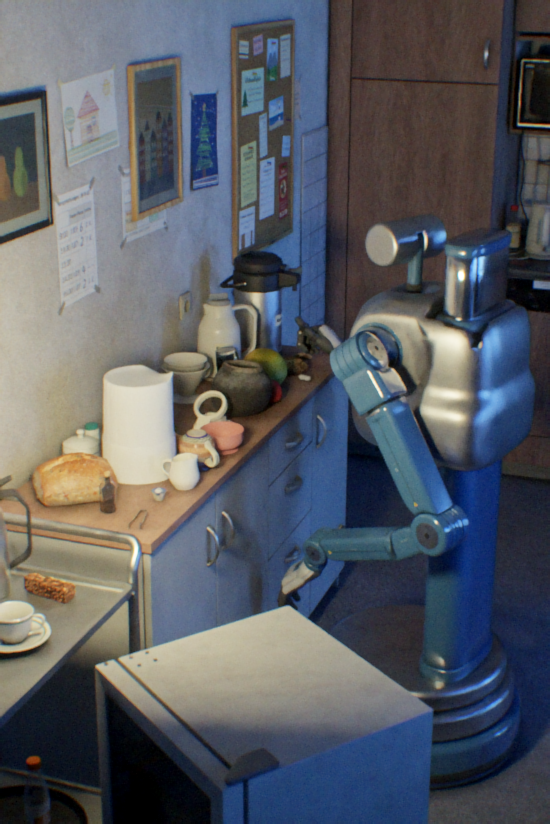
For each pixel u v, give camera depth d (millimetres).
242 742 2307
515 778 3641
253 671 2532
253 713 2395
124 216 3738
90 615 2748
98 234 3602
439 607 3522
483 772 3612
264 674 2522
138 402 3275
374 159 5377
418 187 5353
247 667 2546
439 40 5142
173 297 4134
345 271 5570
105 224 3635
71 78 3360
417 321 3293
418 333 3300
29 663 2563
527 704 3997
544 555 4975
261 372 3809
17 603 2659
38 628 2632
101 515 3155
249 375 3770
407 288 3444
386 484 5614
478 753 3582
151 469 3332
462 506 3416
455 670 3579
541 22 5226
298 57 4979
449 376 3269
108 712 2549
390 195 5402
